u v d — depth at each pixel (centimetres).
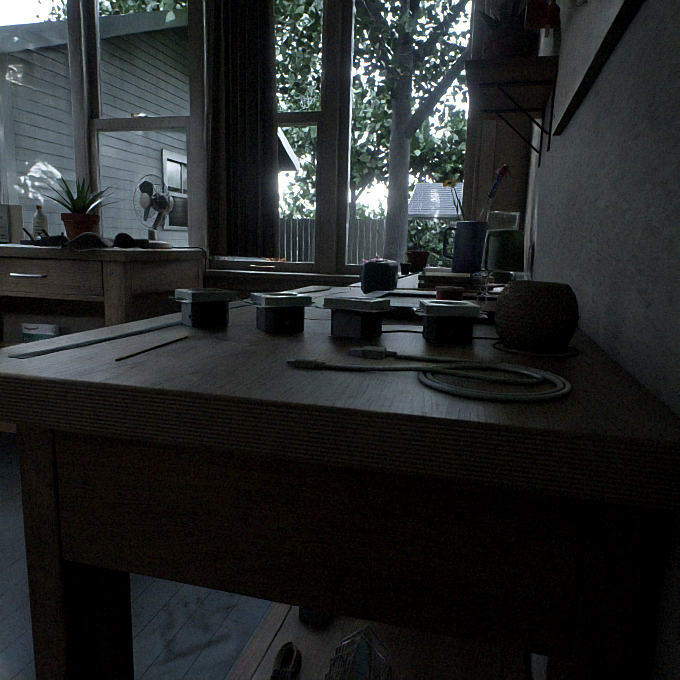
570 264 82.0
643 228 43.9
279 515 39.5
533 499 34.6
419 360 46.8
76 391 37.3
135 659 118.9
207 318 62.0
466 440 31.0
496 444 30.6
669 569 32.8
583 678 35.6
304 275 234.6
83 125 256.6
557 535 34.5
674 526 32.5
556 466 29.9
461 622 37.2
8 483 201.9
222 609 135.9
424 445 31.6
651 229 41.6
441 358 46.3
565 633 35.4
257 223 236.9
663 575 33.7
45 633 47.2
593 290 62.7
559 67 103.1
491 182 212.6
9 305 282.7
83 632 48.8
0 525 172.5
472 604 36.8
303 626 101.5
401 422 31.8
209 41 240.9
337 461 33.2
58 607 46.4
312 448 33.5
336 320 56.8
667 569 33.1
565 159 97.2
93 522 43.9
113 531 43.6
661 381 36.8
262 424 34.1
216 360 44.8
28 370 39.6
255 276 240.4
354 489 37.6
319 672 90.7
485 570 36.1
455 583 36.8
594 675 35.4
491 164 211.5
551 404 34.6
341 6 220.8
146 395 36.0
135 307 263.7
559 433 29.7
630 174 49.4
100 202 264.9
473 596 36.6
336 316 56.7
